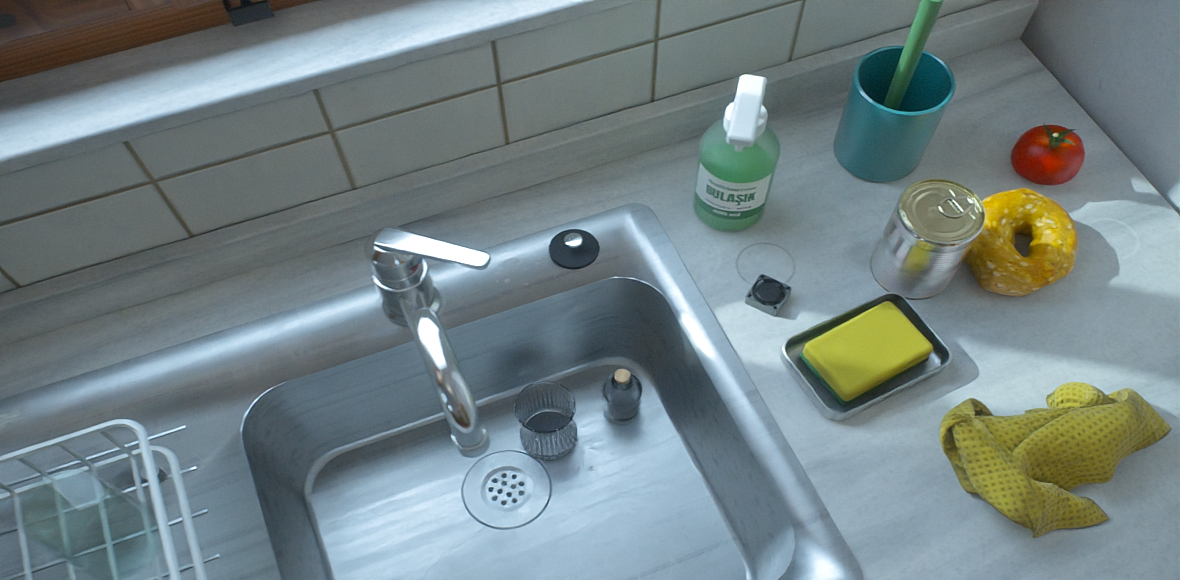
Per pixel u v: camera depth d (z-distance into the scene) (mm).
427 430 1098
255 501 878
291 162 920
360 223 1000
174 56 832
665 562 1024
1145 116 1059
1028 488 832
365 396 1014
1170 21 984
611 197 1048
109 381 938
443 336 705
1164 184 1070
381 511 1052
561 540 1036
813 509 874
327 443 1066
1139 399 885
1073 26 1108
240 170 904
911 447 906
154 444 905
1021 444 855
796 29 1028
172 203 908
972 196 919
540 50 914
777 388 936
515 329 1013
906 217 907
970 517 873
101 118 798
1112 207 1041
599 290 1010
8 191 824
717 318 974
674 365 1036
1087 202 1044
